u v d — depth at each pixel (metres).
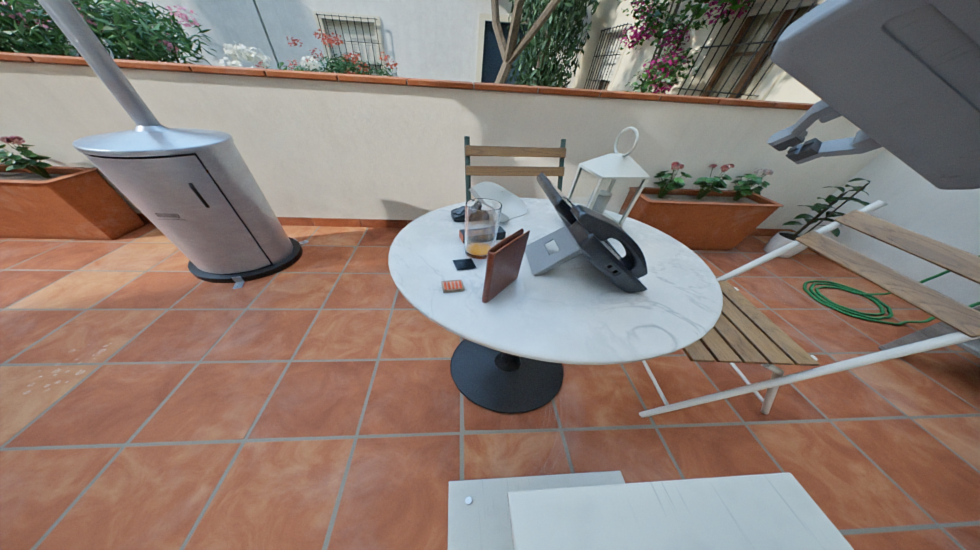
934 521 0.780
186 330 1.168
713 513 0.314
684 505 0.318
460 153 1.616
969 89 0.171
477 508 0.738
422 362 1.105
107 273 1.432
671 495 0.325
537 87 1.404
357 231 1.924
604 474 0.818
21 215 1.516
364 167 1.653
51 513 0.694
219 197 1.173
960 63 0.164
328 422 0.904
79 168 1.556
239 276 1.408
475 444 0.875
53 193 1.425
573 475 0.811
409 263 0.553
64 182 1.446
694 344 0.712
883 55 0.172
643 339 0.425
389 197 1.812
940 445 0.951
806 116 0.225
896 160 1.667
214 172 1.121
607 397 1.028
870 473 0.869
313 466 0.804
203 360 1.059
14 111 1.361
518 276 0.538
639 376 1.107
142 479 0.759
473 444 0.874
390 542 0.685
